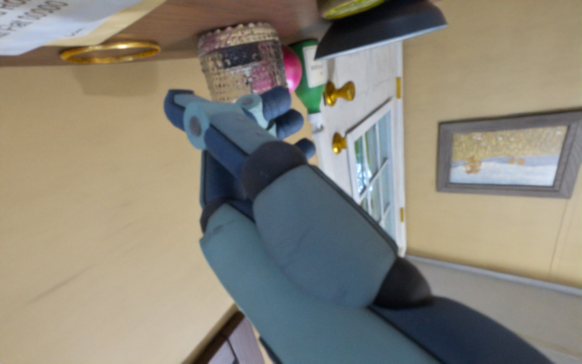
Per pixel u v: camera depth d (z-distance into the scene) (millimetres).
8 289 235
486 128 1286
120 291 304
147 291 329
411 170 1575
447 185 1493
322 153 668
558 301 1425
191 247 377
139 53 246
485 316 52
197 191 379
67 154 258
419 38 1277
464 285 1595
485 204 1458
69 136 258
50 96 247
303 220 54
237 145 68
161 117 329
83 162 268
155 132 324
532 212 1371
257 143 67
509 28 1125
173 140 344
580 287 1429
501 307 1438
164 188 338
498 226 1477
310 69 433
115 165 290
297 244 53
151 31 183
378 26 261
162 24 172
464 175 1438
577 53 1075
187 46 261
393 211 1480
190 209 371
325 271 50
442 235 1663
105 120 281
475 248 1597
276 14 210
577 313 1362
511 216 1424
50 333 259
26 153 237
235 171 70
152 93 318
